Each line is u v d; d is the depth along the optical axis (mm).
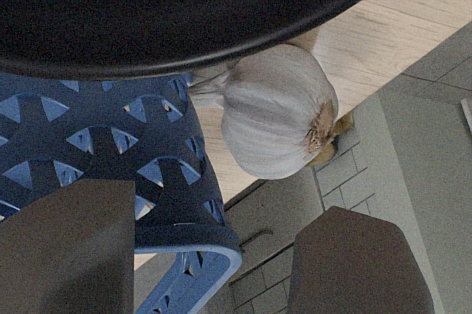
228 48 171
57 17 169
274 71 369
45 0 169
